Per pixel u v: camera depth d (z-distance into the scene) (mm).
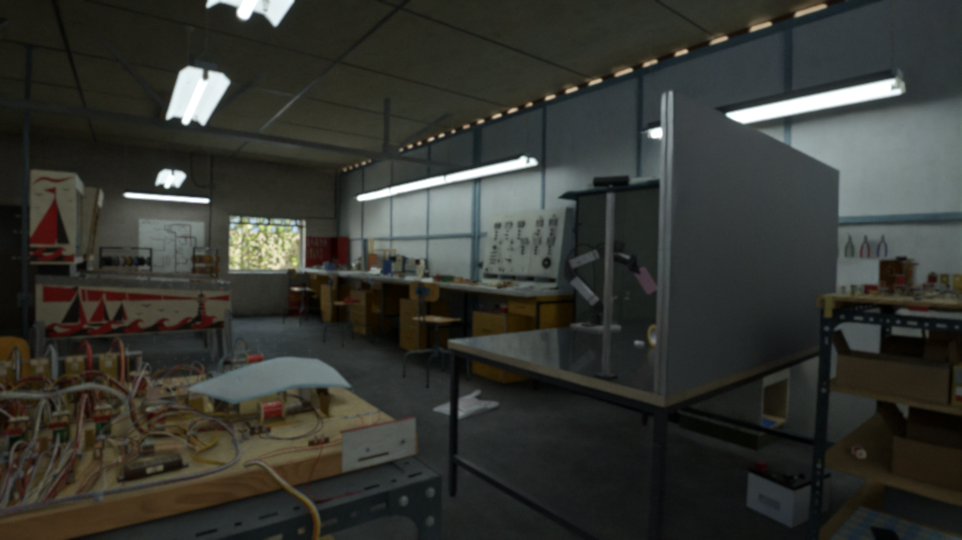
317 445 774
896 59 2751
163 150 8043
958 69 2521
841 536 1750
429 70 4472
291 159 8835
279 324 7973
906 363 1659
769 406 3302
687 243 1500
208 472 655
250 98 5325
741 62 3500
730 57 3565
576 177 4809
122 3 3225
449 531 2063
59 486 606
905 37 2711
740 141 1727
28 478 608
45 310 3300
